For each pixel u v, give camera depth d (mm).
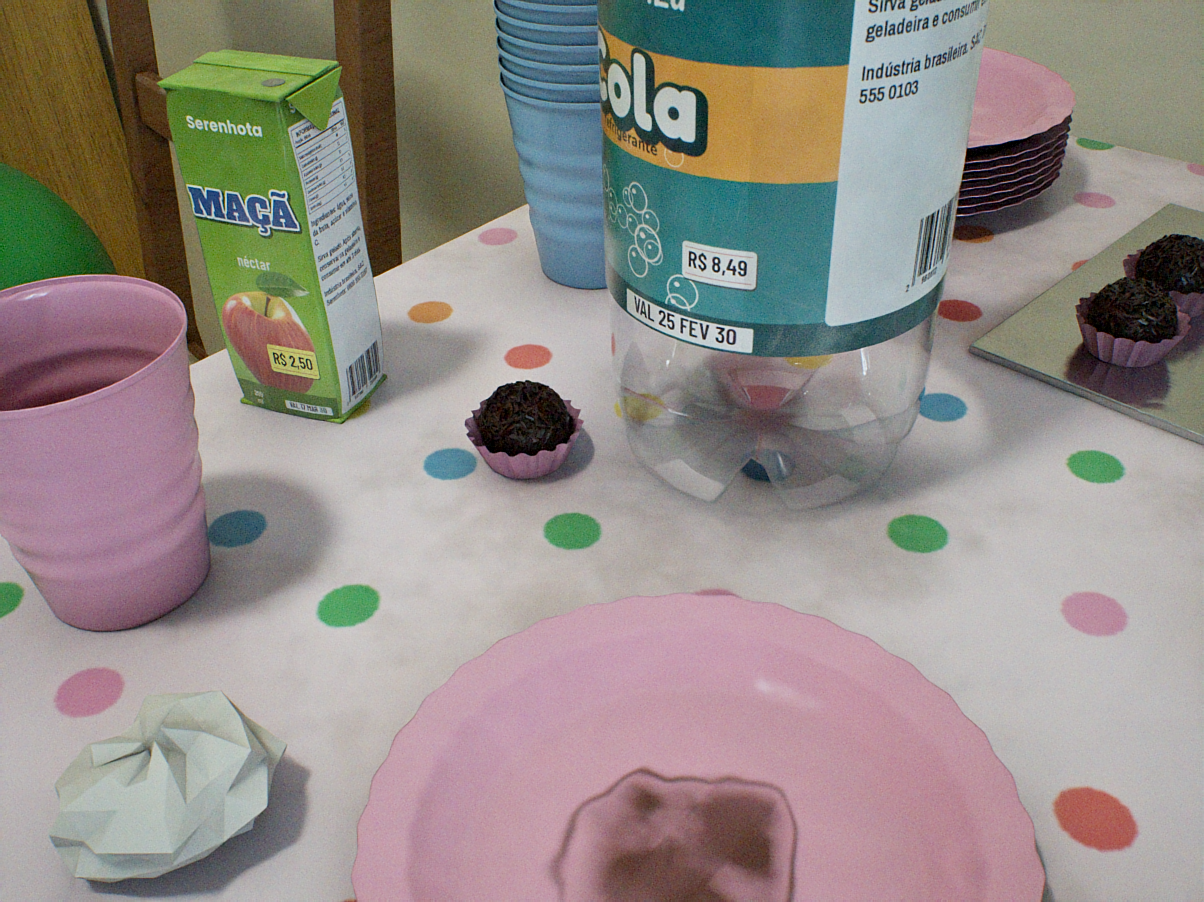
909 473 390
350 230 399
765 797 287
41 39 1236
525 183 483
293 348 407
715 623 320
